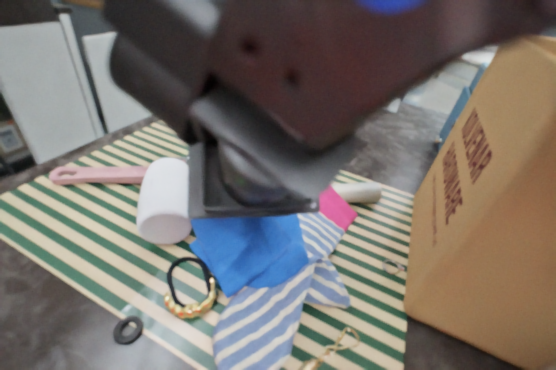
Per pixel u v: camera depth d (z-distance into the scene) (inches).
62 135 57.14
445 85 62.37
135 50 4.75
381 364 9.93
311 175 4.77
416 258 12.68
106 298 10.75
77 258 11.98
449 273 9.52
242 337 9.89
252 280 11.12
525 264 8.24
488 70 12.70
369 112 3.27
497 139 9.00
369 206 16.88
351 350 10.20
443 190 12.54
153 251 12.68
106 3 4.38
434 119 29.61
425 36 2.57
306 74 3.18
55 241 12.54
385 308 11.67
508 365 10.41
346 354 10.07
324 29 2.87
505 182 7.48
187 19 4.02
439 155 15.61
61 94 54.24
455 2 2.37
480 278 9.15
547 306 8.62
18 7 44.23
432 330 11.17
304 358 9.82
